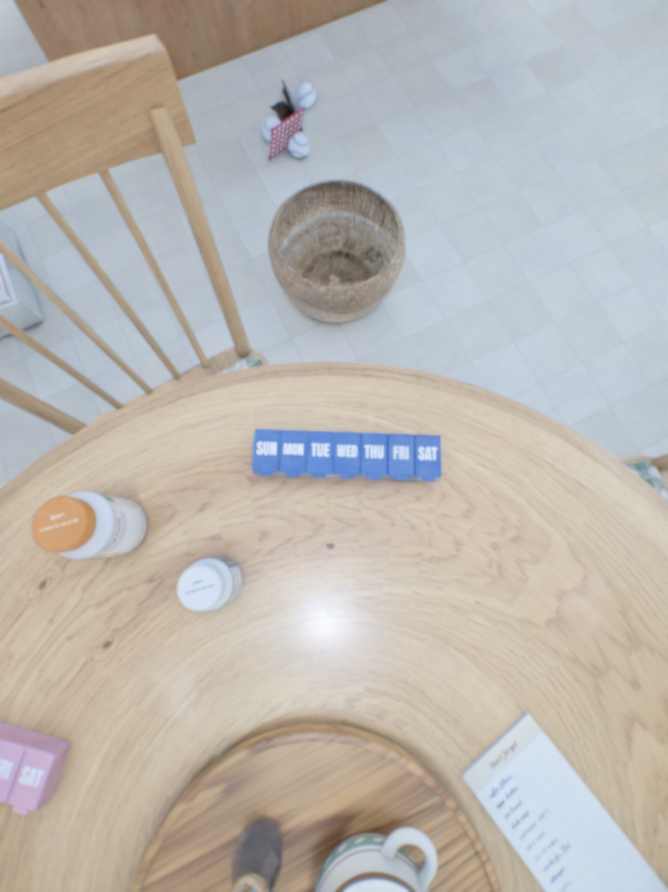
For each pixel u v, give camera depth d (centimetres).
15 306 123.8
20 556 47.9
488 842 42.2
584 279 138.7
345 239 139.0
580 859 41.5
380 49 158.9
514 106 153.3
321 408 51.5
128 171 147.7
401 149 149.5
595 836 41.9
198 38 147.1
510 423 51.1
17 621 46.5
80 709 44.7
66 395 130.6
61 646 46.0
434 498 49.2
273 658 45.7
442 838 39.9
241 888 32.8
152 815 42.7
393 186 146.2
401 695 44.9
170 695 44.9
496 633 46.2
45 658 45.7
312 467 47.3
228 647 45.9
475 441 50.6
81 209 144.5
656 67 156.8
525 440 50.7
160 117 44.1
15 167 43.6
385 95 154.5
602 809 42.4
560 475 49.8
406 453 47.6
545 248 141.1
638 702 44.8
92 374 132.0
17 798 40.7
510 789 42.7
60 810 42.8
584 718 44.4
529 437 50.7
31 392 130.8
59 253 141.0
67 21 128.6
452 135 150.7
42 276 139.2
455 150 149.4
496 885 38.6
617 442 127.3
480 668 45.4
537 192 145.7
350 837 37.4
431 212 144.0
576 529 48.5
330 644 46.0
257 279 138.7
